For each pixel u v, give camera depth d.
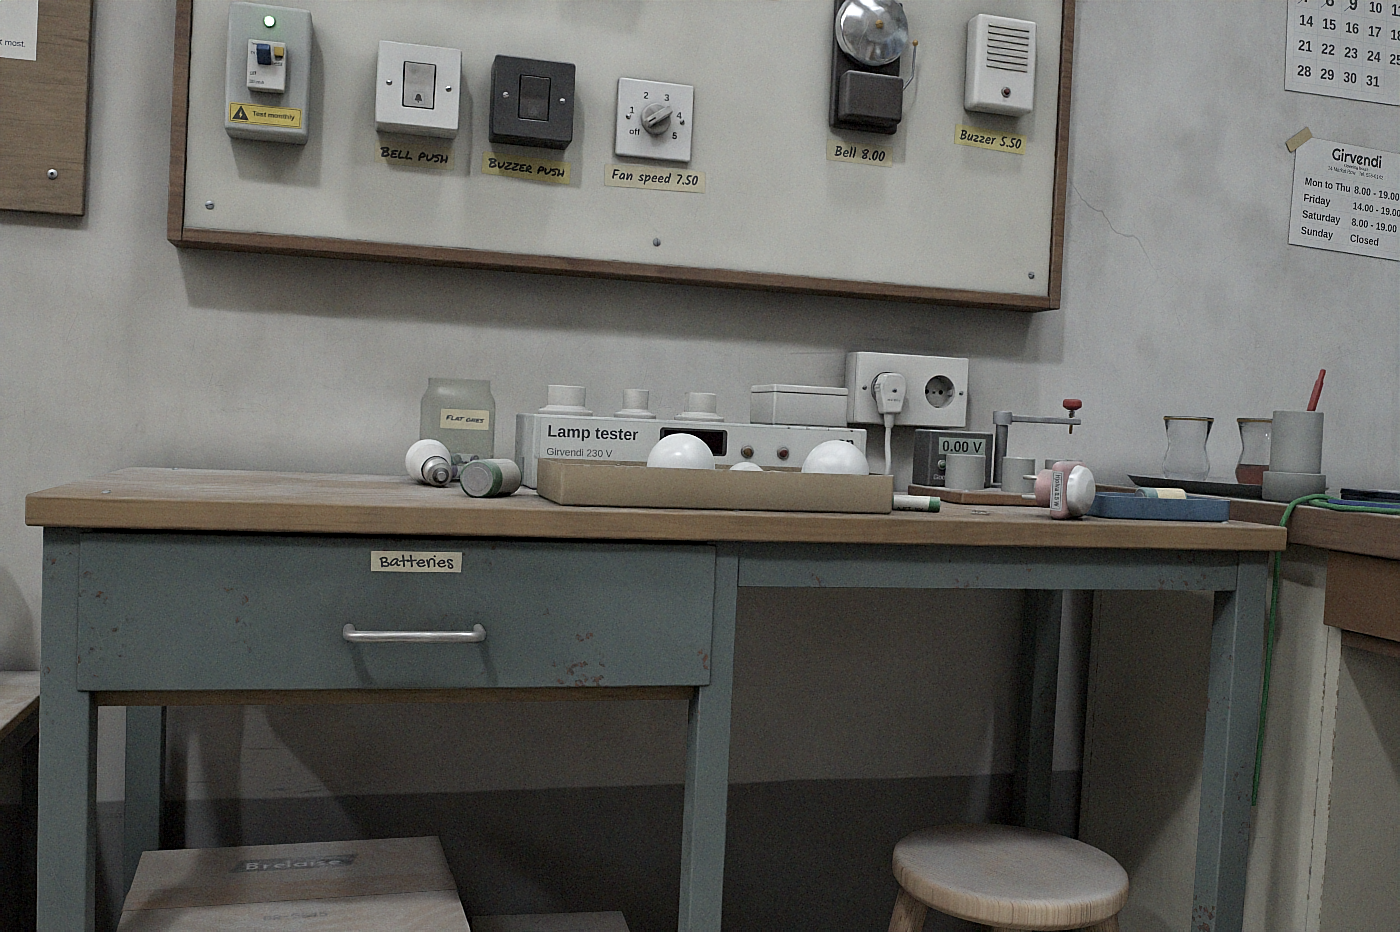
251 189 1.280
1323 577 1.221
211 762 1.350
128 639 0.924
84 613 0.914
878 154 1.464
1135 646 1.516
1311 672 1.231
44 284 1.282
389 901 1.145
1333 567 1.185
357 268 1.366
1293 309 1.700
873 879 1.570
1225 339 1.672
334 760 1.385
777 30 1.424
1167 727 1.450
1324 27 1.691
